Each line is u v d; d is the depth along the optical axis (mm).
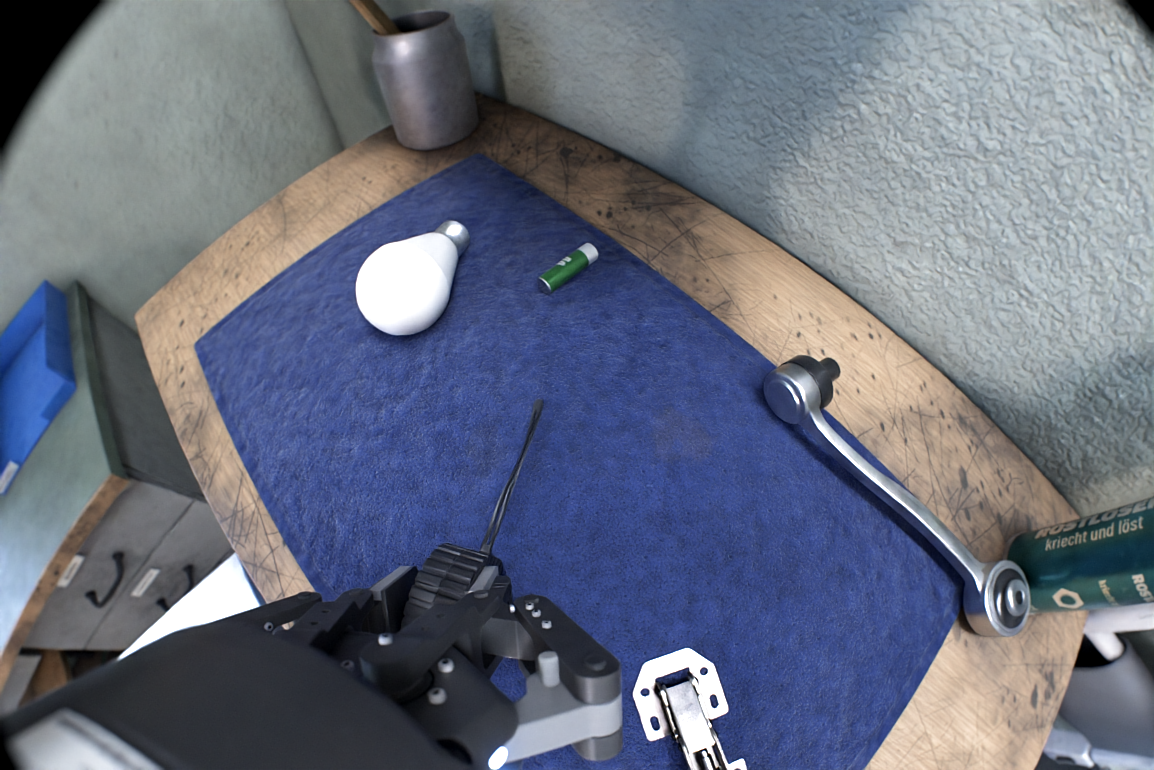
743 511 239
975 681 209
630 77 291
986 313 238
